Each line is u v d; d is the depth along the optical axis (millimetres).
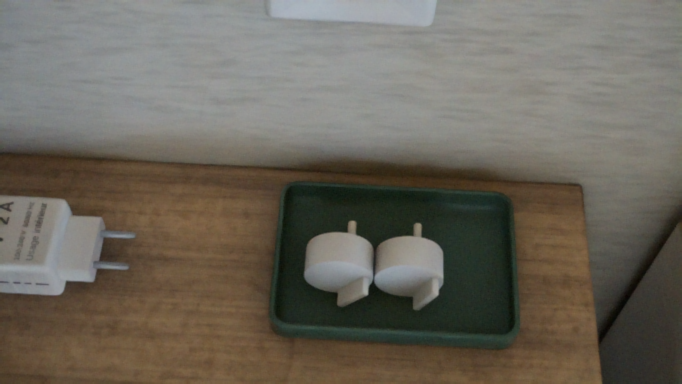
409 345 480
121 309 488
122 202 524
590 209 560
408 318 485
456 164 527
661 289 567
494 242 511
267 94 482
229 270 502
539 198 530
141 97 490
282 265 498
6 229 477
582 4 414
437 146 513
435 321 484
